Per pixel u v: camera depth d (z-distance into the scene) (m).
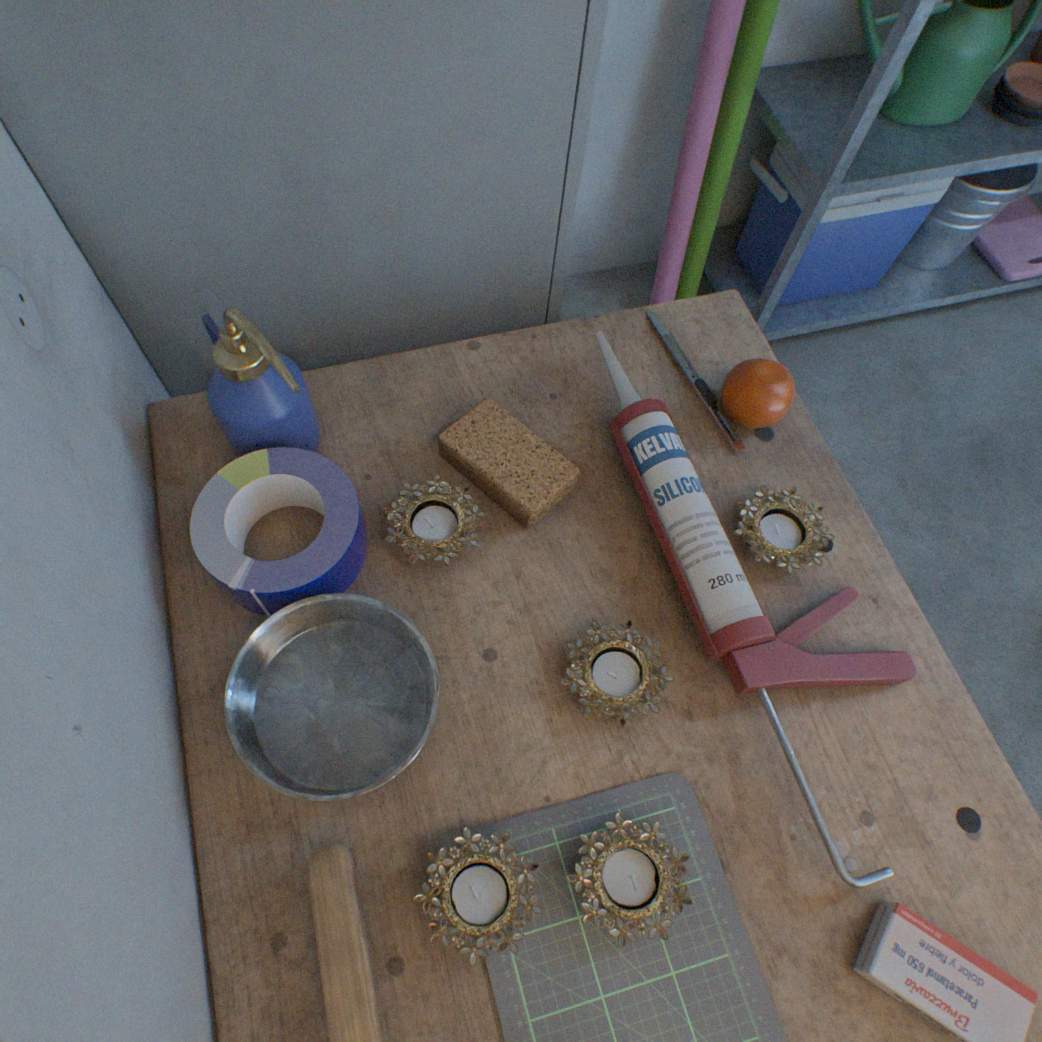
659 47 1.428
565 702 0.511
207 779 0.479
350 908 0.417
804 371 1.825
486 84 0.515
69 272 0.508
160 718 0.470
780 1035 0.427
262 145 0.509
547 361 0.643
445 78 0.503
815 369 1.830
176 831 0.448
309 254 0.604
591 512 0.578
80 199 0.507
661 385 0.636
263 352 0.401
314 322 0.674
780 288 1.603
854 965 0.445
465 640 0.528
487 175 0.583
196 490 0.572
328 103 0.496
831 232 1.597
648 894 0.445
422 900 0.431
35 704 0.322
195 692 0.503
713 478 0.597
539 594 0.546
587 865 0.445
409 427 0.606
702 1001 0.433
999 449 1.746
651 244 1.912
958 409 1.794
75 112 0.457
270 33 0.448
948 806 0.490
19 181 0.458
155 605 0.516
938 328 1.909
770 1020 0.430
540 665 0.522
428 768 0.488
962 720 0.517
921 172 1.403
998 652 1.517
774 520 0.567
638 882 0.448
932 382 1.828
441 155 0.556
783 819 0.483
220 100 0.475
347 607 0.503
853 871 0.470
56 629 0.359
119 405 0.546
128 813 0.387
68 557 0.393
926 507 1.665
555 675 0.519
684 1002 0.432
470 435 0.570
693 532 0.518
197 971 0.424
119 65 0.440
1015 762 1.418
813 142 1.423
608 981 0.435
